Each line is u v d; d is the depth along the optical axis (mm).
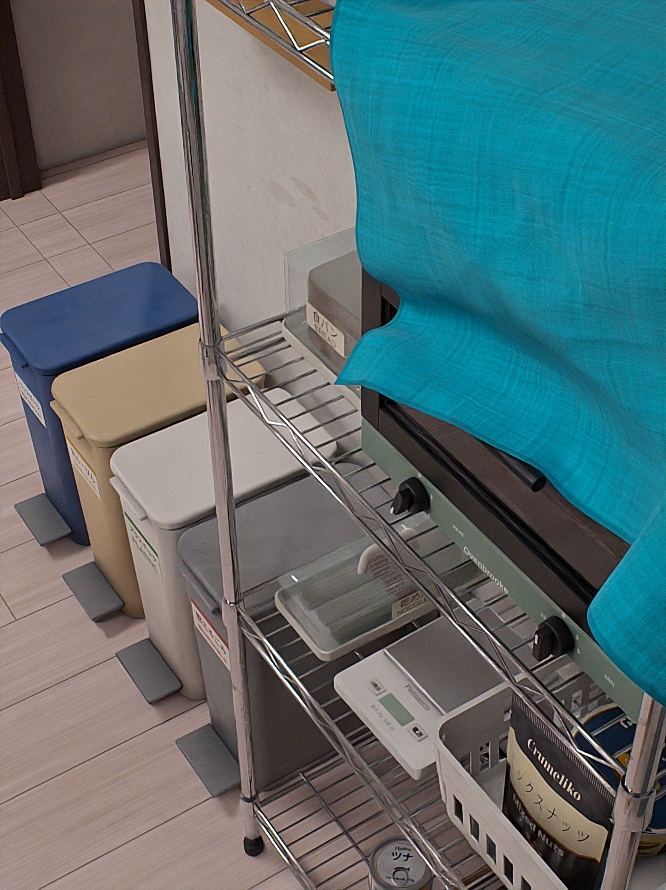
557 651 960
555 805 1155
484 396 900
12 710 2011
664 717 854
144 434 1892
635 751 884
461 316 928
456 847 1836
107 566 2107
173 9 1059
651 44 827
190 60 1084
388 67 848
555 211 750
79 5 2957
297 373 1997
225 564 1463
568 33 839
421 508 1066
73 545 2258
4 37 2832
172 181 2130
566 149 746
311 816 1873
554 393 869
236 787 1909
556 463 856
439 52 824
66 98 3066
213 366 1282
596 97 781
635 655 698
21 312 2079
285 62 1681
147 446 1851
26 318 2067
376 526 1734
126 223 2974
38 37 2947
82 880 1805
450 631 1433
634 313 726
